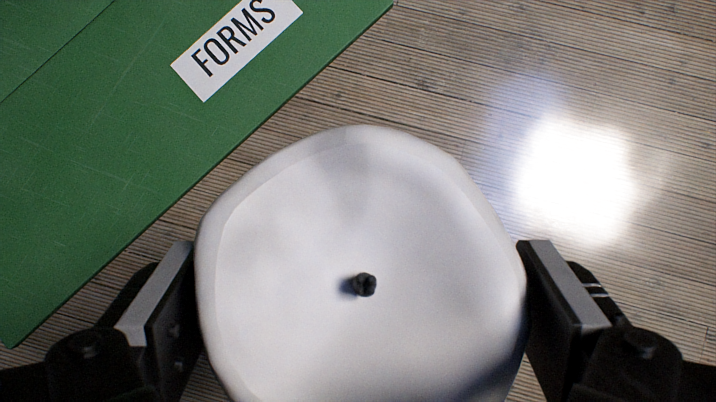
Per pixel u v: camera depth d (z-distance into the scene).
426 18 0.376
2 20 0.381
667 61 0.366
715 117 0.362
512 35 0.372
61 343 0.089
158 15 0.377
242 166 0.375
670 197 0.360
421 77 0.373
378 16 0.370
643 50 0.367
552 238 0.362
